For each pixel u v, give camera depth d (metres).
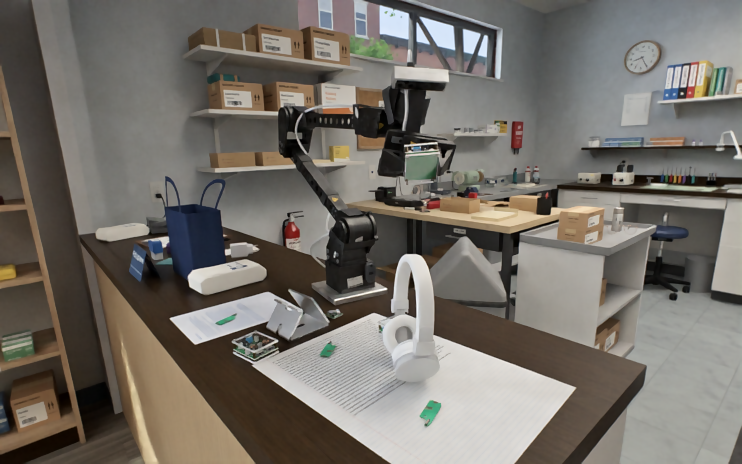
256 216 2.617
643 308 3.217
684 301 3.337
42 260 1.655
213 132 2.353
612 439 0.620
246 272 1.077
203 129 2.314
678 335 2.756
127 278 1.172
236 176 2.486
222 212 2.465
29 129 1.820
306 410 0.557
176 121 2.214
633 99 4.003
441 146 0.655
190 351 0.731
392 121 0.724
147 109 2.113
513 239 2.135
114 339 1.790
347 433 0.510
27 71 1.785
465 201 2.450
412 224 3.535
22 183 1.575
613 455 0.640
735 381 2.215
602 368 0.643
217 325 0.838
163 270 1.244
